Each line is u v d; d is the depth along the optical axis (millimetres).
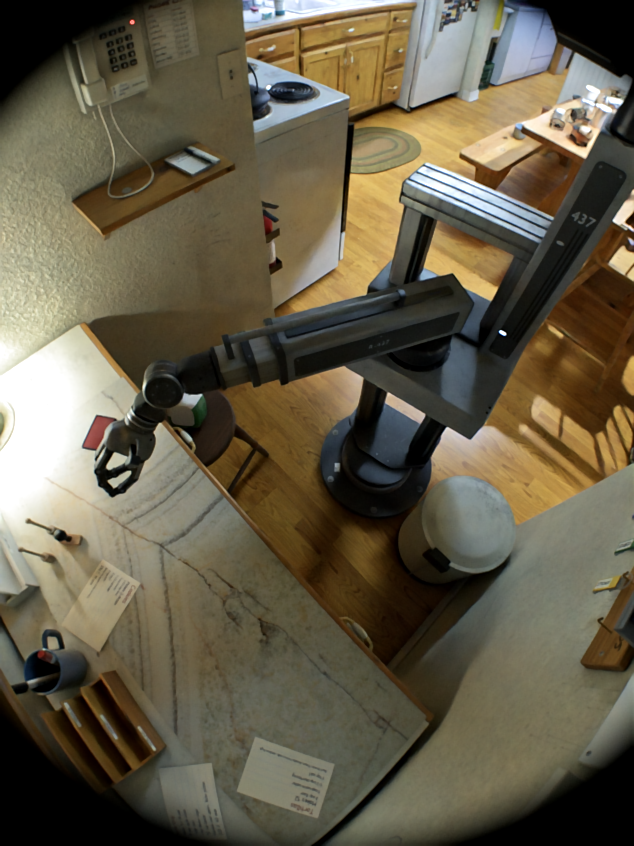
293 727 660
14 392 971
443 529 1138
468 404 833
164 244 1152
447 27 2823
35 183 779
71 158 802
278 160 1447
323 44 2381
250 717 665
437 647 1078
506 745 466
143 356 1389
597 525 784
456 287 782
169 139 943
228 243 1336
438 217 773
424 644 1212
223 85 936
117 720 630
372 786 617
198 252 1268
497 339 833
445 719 678
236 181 1187
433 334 807
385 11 2493
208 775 611
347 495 1586
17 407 950
